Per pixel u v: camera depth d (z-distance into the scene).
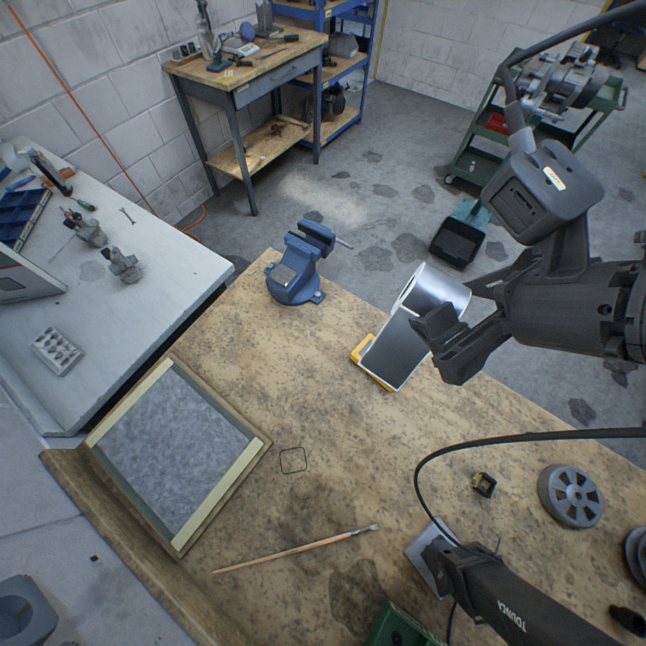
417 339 0.265
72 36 1.020
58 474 0.423
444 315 0.180
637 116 2.942
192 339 0.609
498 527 0.452
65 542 0.340
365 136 2.564
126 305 0.671
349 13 2.849
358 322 0.629
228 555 0.435
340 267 1.839
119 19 1.106
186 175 1.862
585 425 1.390
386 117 2.738
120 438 0.490
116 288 0.694
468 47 2.455
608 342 0.125
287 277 0.589
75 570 0.316
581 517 0.432
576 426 1.388
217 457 0.479
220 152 1.913
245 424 0.514
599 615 0.395
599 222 2.090
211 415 0.512
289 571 0.427
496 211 0.143
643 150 2.606
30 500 0.357
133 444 0.486
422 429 0.527
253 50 1.375
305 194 2.167
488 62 2.456
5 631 0.198
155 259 0.736
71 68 1.074
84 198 0.856
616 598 0.404
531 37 2.163
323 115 2.473
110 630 0.283
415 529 0.453
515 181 0.127
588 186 0.124
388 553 0.438
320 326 0.624
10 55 0.916
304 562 0.433
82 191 0.872
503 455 0.505
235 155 1.821
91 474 0.473
